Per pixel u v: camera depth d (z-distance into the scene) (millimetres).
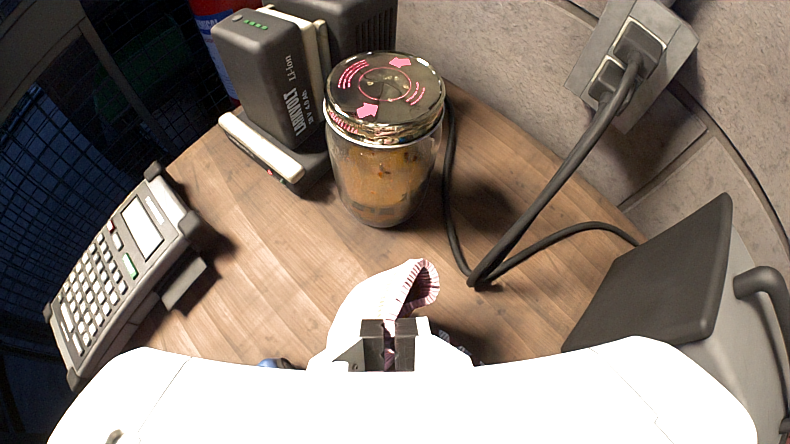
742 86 100
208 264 254
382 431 60
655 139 210
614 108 119
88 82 787
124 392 58
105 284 198
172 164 298
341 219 275
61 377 816
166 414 55
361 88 163
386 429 60
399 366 118
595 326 199
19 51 180
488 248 268
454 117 320
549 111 293
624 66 162
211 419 58
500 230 275
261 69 178
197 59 741
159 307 234
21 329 457
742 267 105
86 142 1409
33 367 783
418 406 67
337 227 272
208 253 258
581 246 270
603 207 290
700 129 161
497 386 71
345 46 205
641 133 220
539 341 234
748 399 68
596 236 275
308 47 197
